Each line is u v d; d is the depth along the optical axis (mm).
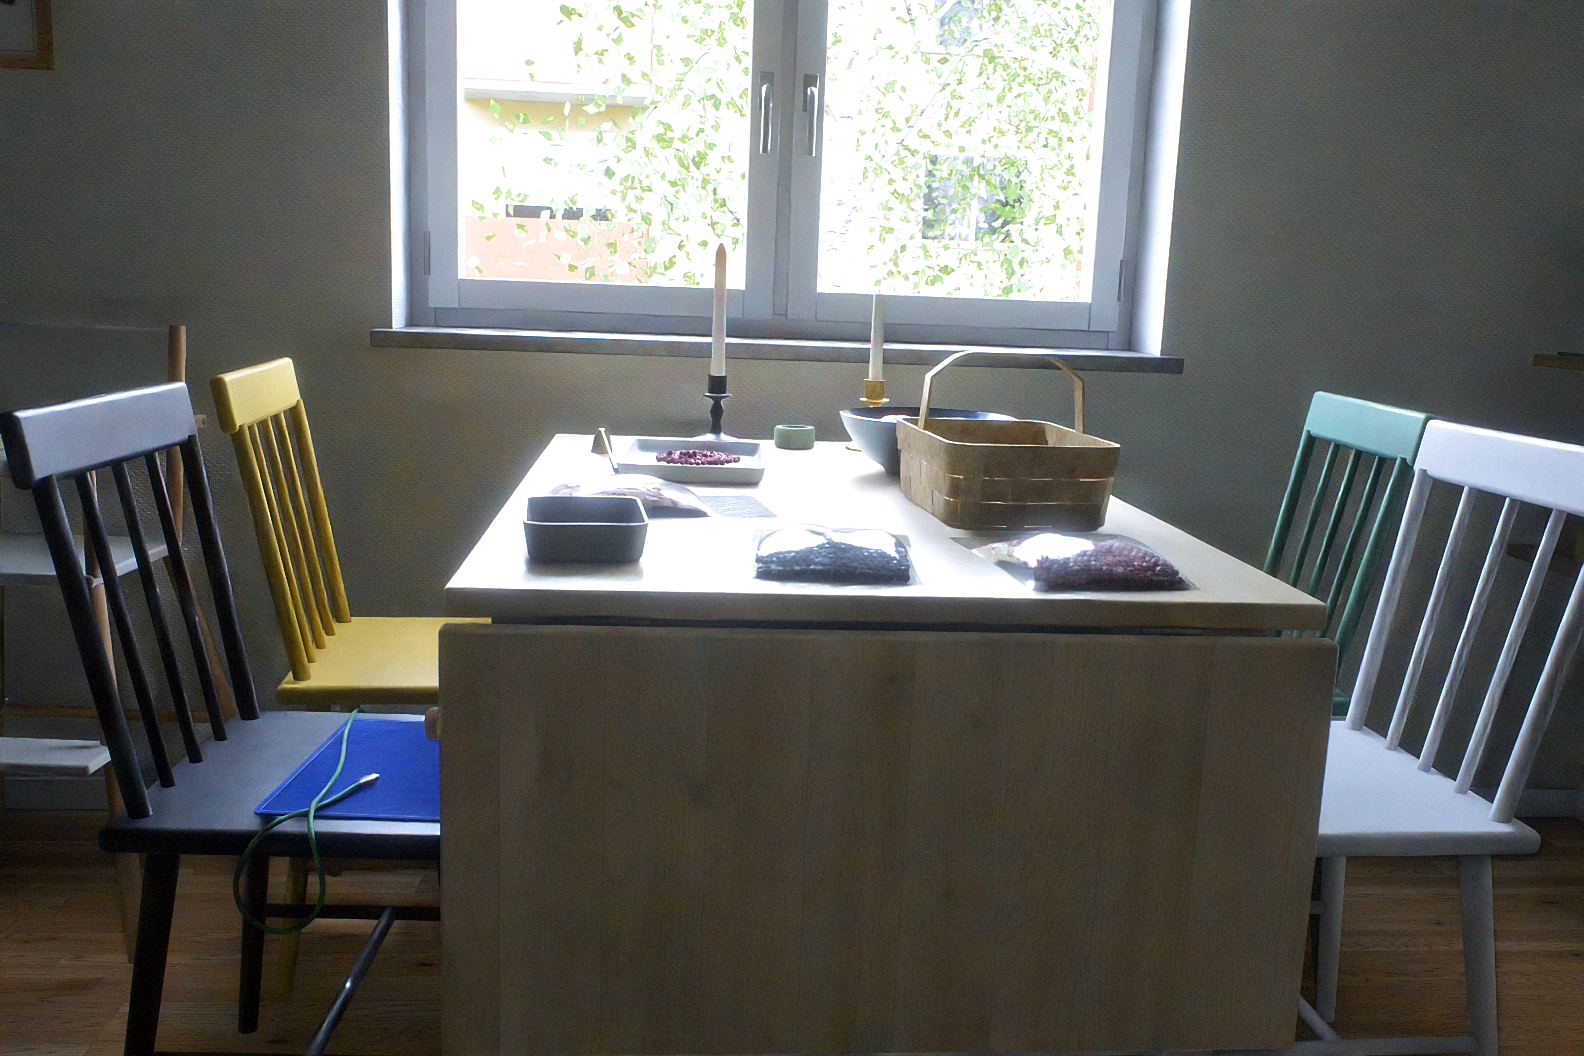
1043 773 1265
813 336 2736
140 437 1555
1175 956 1310
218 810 1446
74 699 2572
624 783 1234
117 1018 1895
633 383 2546
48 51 2347
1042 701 1252
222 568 1710
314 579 2119
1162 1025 1322
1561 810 2848
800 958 1280
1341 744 1803
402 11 2518
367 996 1976
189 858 2406
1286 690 1269
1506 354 2670
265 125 2413
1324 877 1919
